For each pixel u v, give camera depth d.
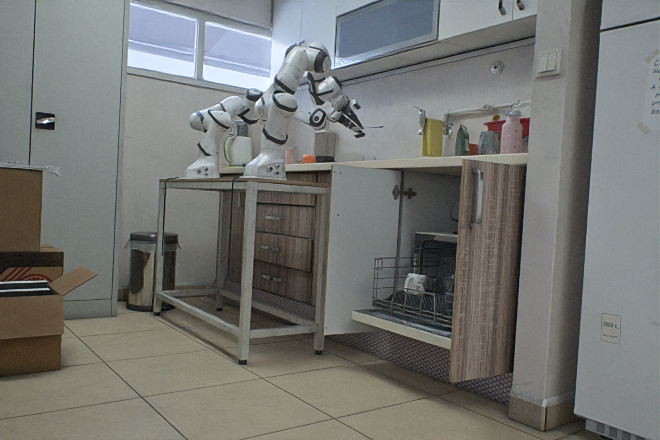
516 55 2.737
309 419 1.768
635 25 1.606
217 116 3.045
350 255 2.356
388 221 2.438
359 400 1.966
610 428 1.699
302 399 1.945
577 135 1.803
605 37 1.675
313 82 2.895
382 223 2.424
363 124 3.656
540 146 1.811
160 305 3.182
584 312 1.705
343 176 2.320
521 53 2.715
